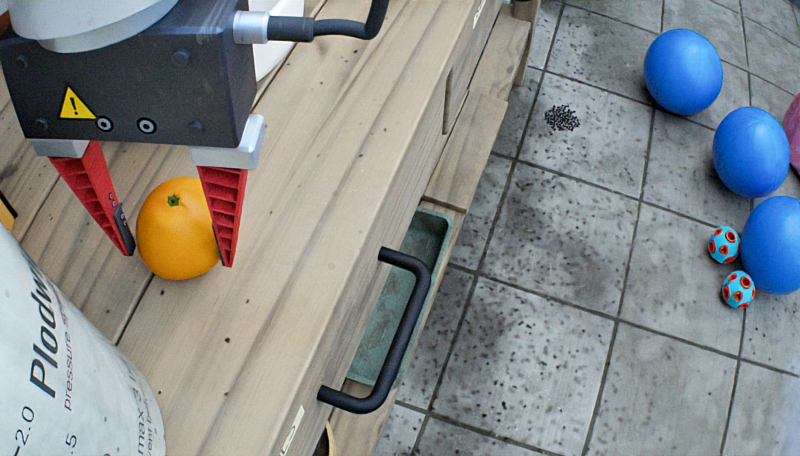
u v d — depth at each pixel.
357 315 0.411
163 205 0.285
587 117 1.520
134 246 0.303
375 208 0.344
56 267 0.324
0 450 0.136
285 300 0.316
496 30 1.366
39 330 0.168
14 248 0.171
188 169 0.358
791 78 1.644
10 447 0.142
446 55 0.403
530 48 1.480
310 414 0.366
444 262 1.077
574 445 1.119
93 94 0.201
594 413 1.152
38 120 0.209
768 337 1.215
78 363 0.194
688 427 1.125
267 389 0.293
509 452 1.116
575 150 1.467
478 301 1.272
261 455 0.276
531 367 1.201
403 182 0.424
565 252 1.328
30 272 0.178
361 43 0.409
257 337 0.306
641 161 1.454
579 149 1.468
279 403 0.289
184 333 0.306
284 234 0.336
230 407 0.288
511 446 1.122
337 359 0.393
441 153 1.175
